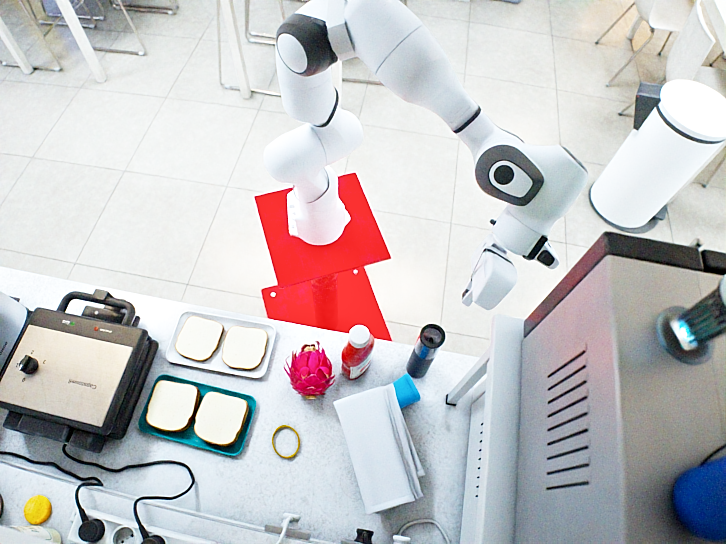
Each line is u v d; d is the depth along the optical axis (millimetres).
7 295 1024
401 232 2299
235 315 1120
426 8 3219
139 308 1123
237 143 2558
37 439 968
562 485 471
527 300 2136
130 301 1131
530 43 3061
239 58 2477
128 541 741
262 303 2101
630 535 347
